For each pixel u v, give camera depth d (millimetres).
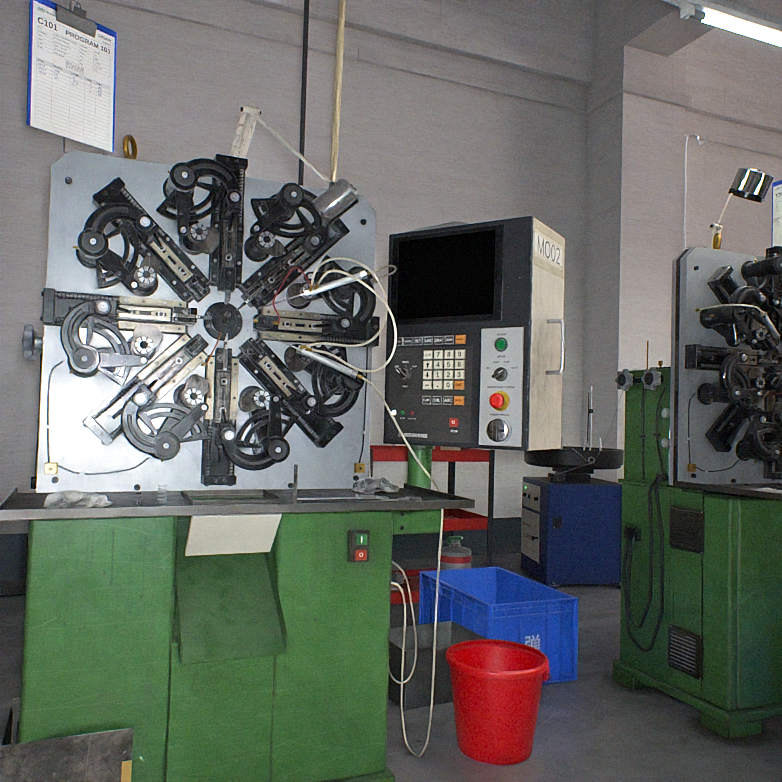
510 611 2669
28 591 1556
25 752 1519
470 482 5262
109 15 4381
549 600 2722
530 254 1861
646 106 5446
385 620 1872
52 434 1761
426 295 2015
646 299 5402
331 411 1893
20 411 4142
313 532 1803
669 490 2594
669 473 2597
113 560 1622
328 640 1811
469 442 1928
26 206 4180
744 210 6390
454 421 1949
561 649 2736
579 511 4348
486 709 2073
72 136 1774
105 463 1806
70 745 1552
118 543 1627
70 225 1788
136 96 4429
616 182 5389
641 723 2401
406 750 2157
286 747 1763
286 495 1828
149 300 1827
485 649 2341
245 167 1910
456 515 3880
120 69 4398
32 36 1697
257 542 1713
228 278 1869
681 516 2570
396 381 2061
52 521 1576
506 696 2062
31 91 1693
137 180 1852
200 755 1686
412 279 2042
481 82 5339
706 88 6155
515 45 5421
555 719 2412
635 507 2750
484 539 5296
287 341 1983
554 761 2115
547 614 2712
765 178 2658
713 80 6189
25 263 4171
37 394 4178
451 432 1958
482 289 1923
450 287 1975
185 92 4544
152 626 1650
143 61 4451
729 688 2328
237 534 1671
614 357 5328
